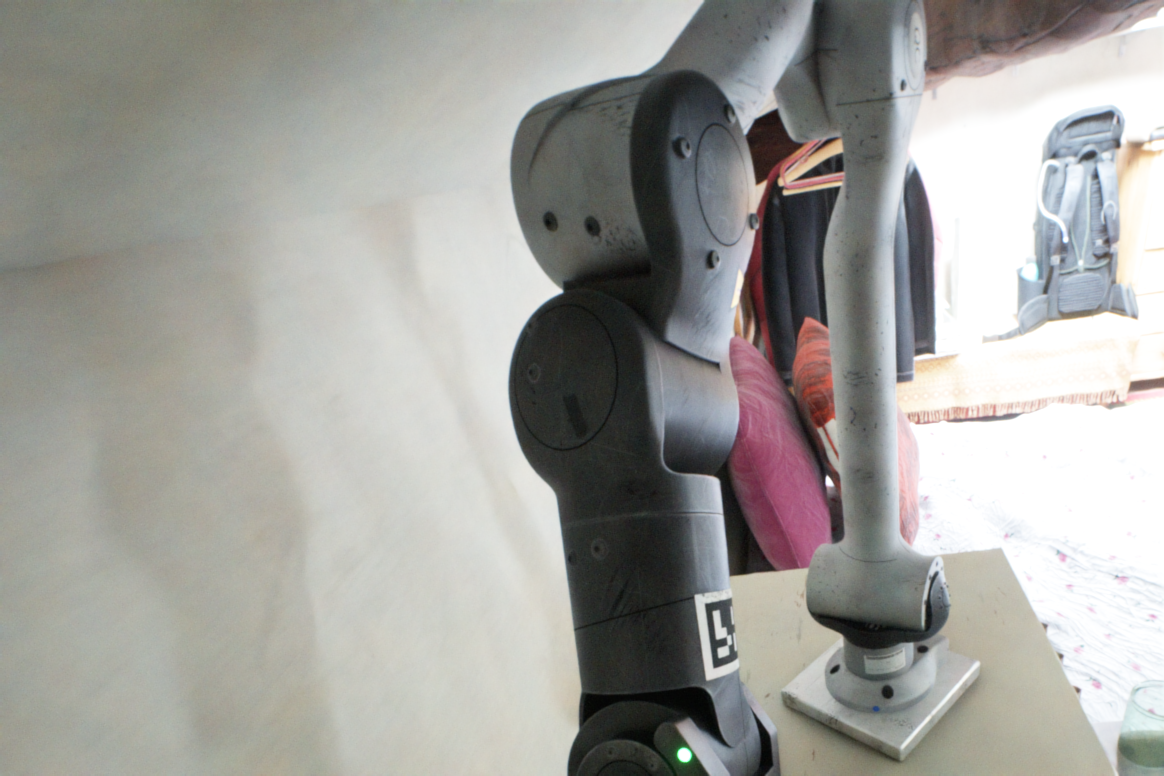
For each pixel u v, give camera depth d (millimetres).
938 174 3057
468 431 448
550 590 553
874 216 396
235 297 276
